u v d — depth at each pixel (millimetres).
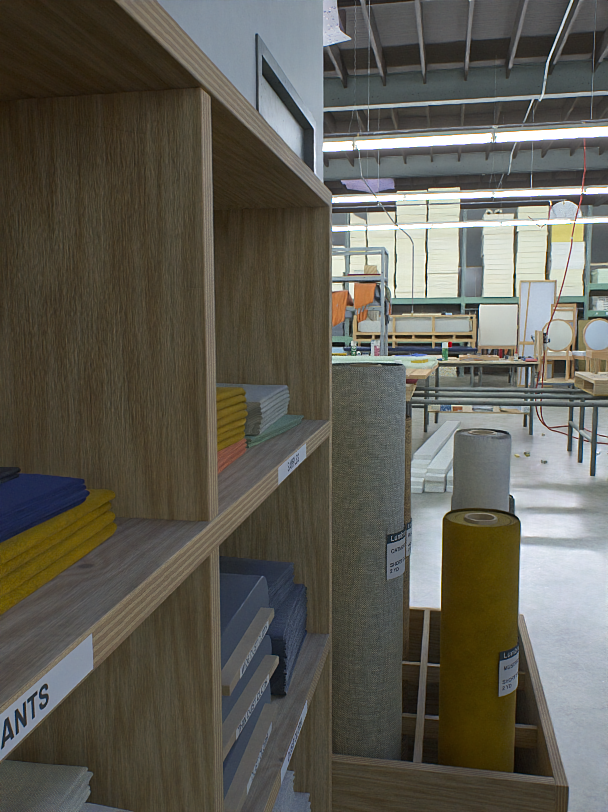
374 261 16156
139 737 451
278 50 2308
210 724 441
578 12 9392
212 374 426
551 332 12347
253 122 497
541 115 13795
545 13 9418
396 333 13575
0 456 447
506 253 15627
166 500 430
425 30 9956
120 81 389
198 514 427
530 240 15559
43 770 434
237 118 462
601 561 3878
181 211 408
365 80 11495
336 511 1121
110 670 450
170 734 447
